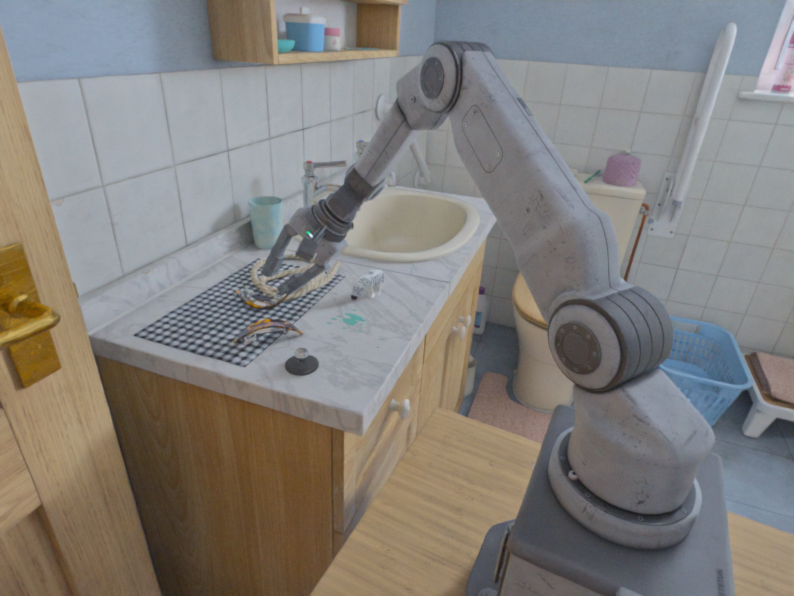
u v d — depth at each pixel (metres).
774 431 1.921
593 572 0.384
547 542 0.405
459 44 0.489
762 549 0.656
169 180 0.877
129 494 0.701
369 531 0.651
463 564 0.616
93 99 0.712
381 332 0.807
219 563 0.934
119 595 0.727
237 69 0.983
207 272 0.968
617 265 0.428
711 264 2.072
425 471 0.744
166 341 0.753
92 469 0.632
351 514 0.777
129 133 0.780
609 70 1.907
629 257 2.174
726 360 2.020
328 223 0.735
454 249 1.119
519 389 2.000
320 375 0.699
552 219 0.424
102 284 0.790
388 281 0.972
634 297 0.410
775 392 1.838
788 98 1.735
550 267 0.434
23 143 0.472
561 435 0.481
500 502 0.701
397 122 0.583
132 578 0.744
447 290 0.976
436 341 1.141
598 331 0.391
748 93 1.768
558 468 0.444
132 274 0.834
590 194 1.937
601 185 1.916
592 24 1.869
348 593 0.578
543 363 1.819
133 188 0.809
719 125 1.861
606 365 0.392
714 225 2.007
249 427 0.732
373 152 0.638
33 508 0.567
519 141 0.442
